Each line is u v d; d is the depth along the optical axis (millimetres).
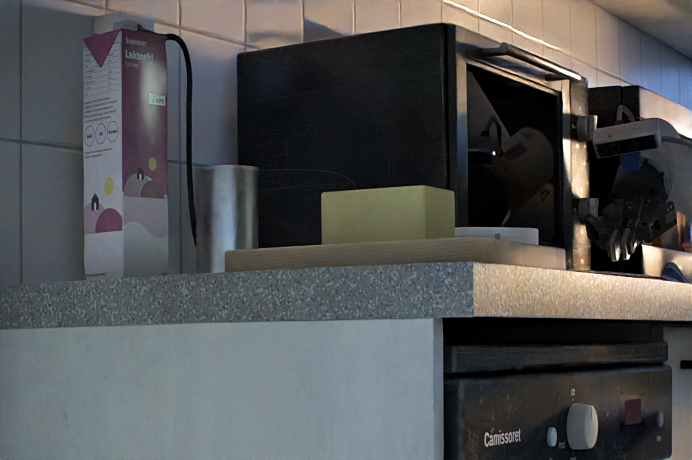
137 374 1443
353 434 1300
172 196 1841
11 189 1595
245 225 1574
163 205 1526
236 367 1371
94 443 1482
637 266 2141
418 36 1685
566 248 1951
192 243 1879
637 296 1569
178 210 1853
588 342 1534
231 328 1372
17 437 1548
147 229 1509
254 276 1353
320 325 1314
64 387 1503
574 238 1980
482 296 1237
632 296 1555
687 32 3311
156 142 1514
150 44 1502
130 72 1482
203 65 1888
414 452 1264
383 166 1724
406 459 1269
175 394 1416
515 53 1703
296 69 1788
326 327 1310
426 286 1248
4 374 1554
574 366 1500
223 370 1380
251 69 1828
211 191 1567
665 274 2026
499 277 1265
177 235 1852
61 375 1504
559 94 1934
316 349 1317
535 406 1395
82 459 1493
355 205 1450
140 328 1438
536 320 1561
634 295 1560
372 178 1734
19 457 1548
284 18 2045
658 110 2196
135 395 1446
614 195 1864
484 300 1241
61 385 1505
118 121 1480
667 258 2237
